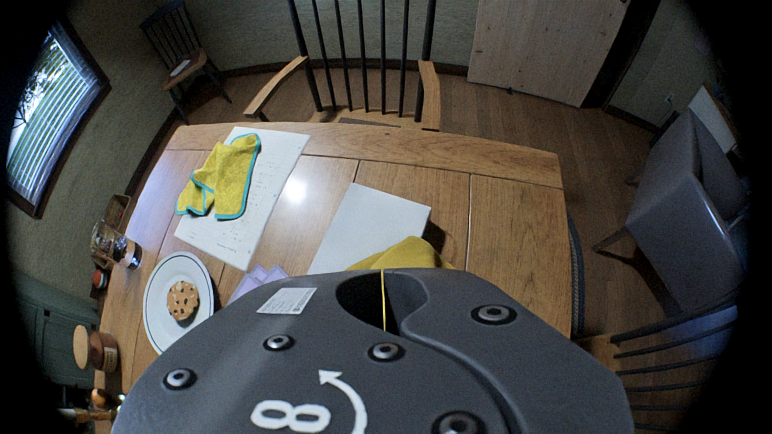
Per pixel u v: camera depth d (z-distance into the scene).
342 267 0.335
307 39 1.603
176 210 0.446
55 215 0.769
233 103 1.779
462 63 1.578
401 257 0.307
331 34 1.550
